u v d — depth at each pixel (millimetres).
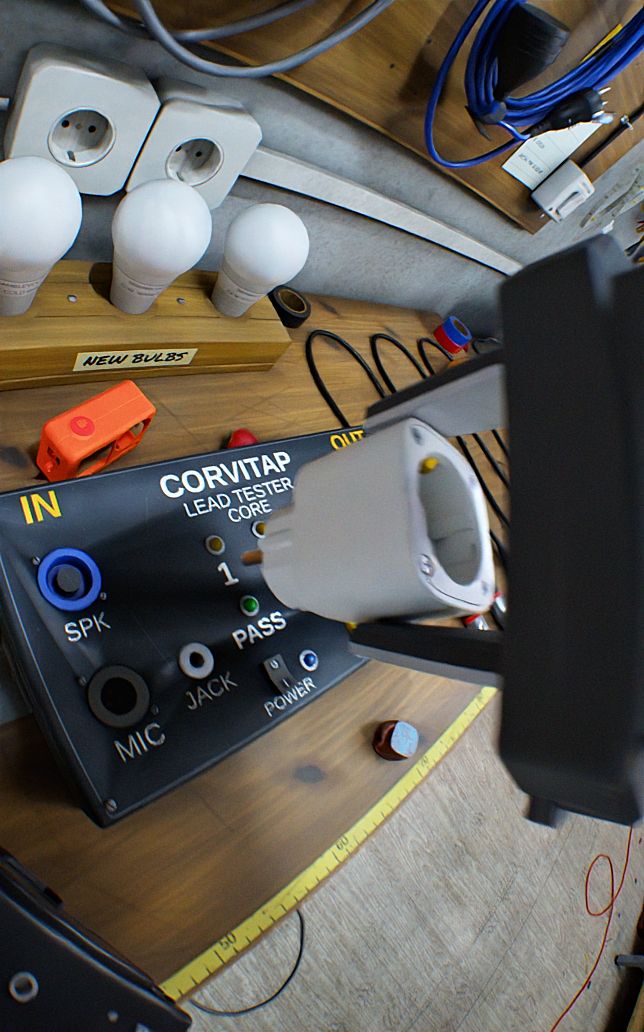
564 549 70
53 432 238
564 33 231
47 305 276
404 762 319
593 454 70
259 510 283
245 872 210
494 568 527
